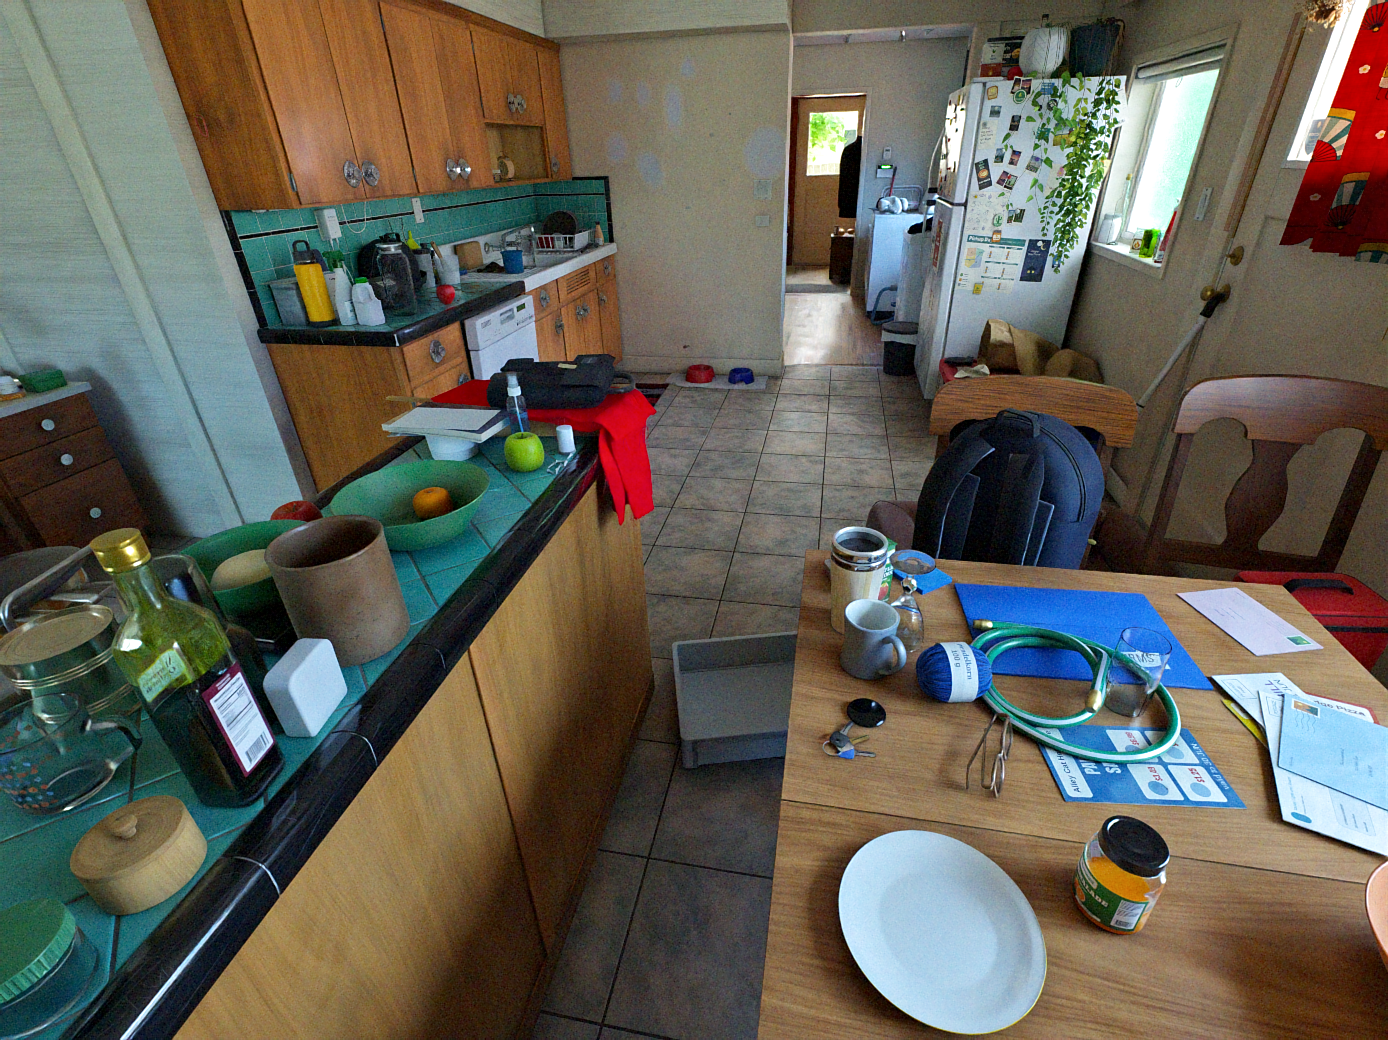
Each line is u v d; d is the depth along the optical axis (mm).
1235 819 776
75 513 2543
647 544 2808
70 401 2500
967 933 665
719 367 4913
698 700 1985
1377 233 1638
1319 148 1828
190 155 2164
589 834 1517
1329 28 1910
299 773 662
